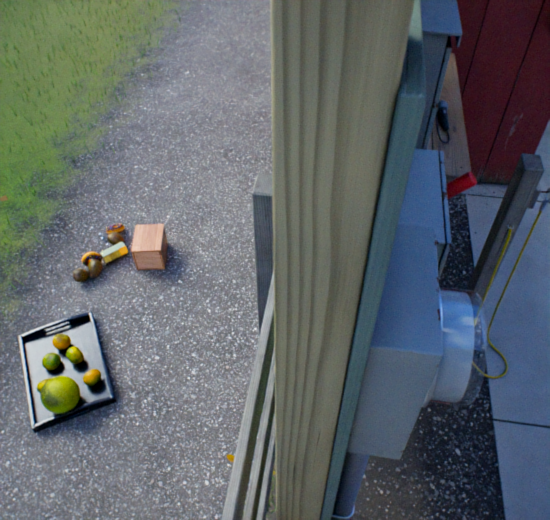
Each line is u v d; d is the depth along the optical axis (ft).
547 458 7.245
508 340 8.505
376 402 2.332
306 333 1.973
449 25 3.121
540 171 5.897
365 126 1.297
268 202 4.870
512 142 10.261
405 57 1.316
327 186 1.451
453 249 9.855
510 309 8.911
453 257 9.723
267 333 4.105
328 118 1.296
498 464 7.197
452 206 10.623
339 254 1.638
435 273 2.270
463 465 7.201
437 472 7.147
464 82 9.532
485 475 7.118
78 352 8.070
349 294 1.771
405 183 1.384
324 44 1.163
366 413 2.418
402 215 2.888
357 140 1.329
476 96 9.691
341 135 1.326
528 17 8.579
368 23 1.116
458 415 7.679
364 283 1.699
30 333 8.456
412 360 2.054
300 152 1.382
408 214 2.893
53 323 8.543
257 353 3.986
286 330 1.978
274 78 1.242
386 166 1.355
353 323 1.886
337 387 2.224
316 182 1.446
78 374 8.081
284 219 1.565
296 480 3.055
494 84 9.475
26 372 8.003
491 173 10.847
